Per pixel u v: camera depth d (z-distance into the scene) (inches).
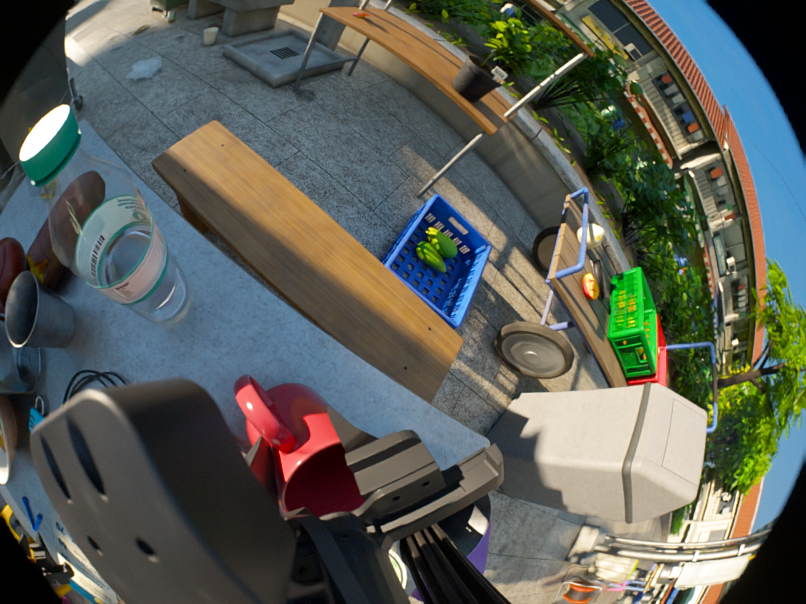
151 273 5.31
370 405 11.85
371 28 24.95
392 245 38.40
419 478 3.29
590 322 32.02
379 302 23.08
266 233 19.86
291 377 10.60
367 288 22.86
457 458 13.22
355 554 2.55
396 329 23.24
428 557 4.86
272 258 19.71
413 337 23.82
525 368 42.52
